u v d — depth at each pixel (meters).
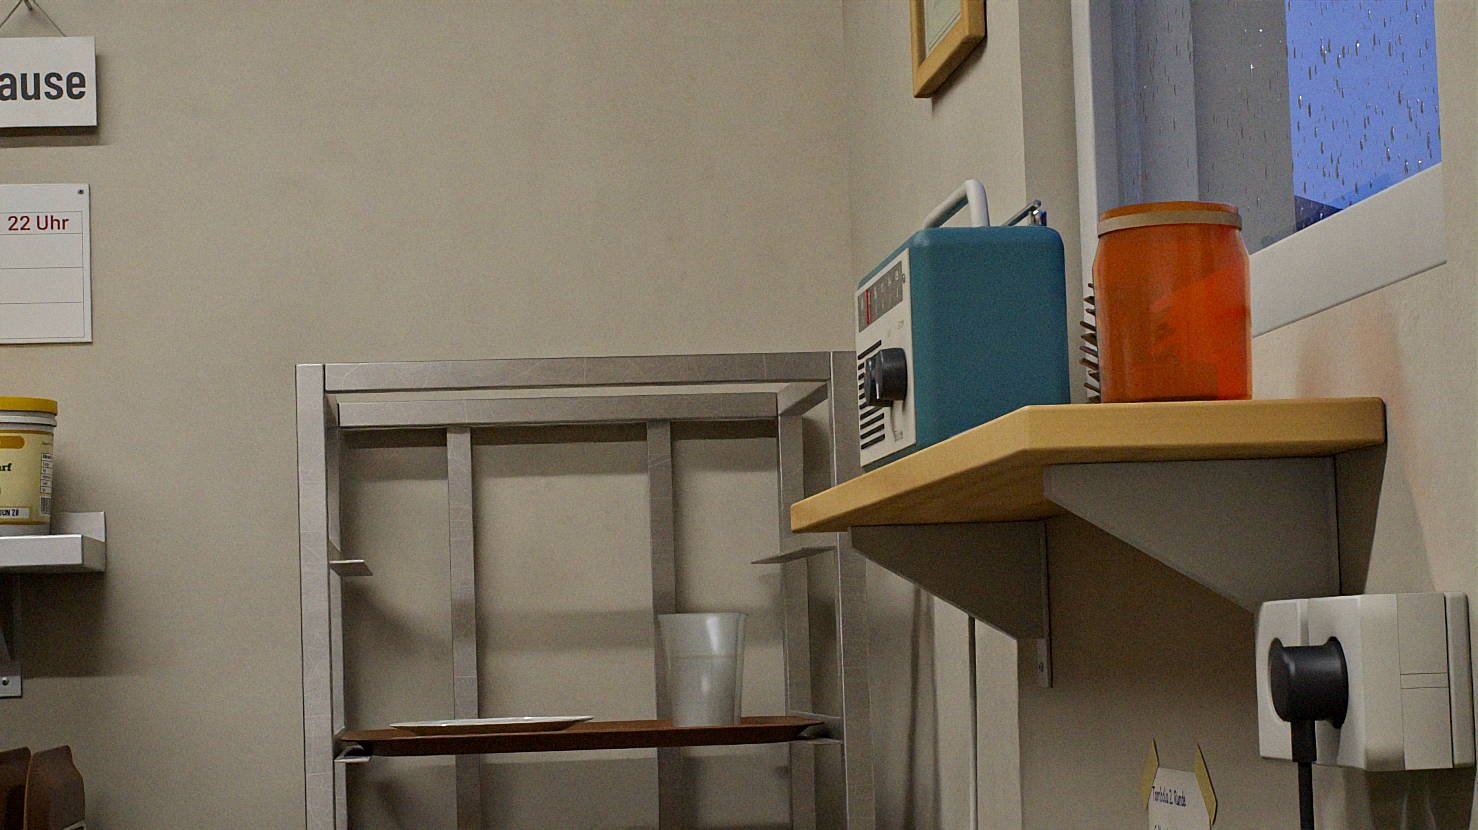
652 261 3.100
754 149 3.119
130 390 3.037
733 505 3.090
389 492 3.056
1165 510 1.482
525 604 3.061
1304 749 1.322
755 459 3.096
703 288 3.103
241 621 3.032
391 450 3.059
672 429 3.089
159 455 3.035
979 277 1.909
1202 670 1.752
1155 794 1.870
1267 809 1.624
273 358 3.054
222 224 3.058
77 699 3.010
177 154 3.059
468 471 3.041
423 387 2.618
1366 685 1.293
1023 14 2.232
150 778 3.012
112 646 3.017
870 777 2.632
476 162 3.089
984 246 1.911
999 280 1.910
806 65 3.131
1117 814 1.979
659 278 3.099
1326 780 1.515
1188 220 1.422
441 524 3.059
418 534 3.056
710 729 2.672
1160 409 1.393
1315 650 1.322
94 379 3.034
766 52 3.127
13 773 2.754
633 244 3.099
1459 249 1.302
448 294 3.076
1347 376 1.464
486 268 3.082
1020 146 2.238
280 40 3.078
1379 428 1.403
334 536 3.002
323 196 3.071
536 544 3.067
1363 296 1.436
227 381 3.047
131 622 3.021
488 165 3.090
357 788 3.031
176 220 3.054
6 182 3.040
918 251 1.910
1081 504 1.478
